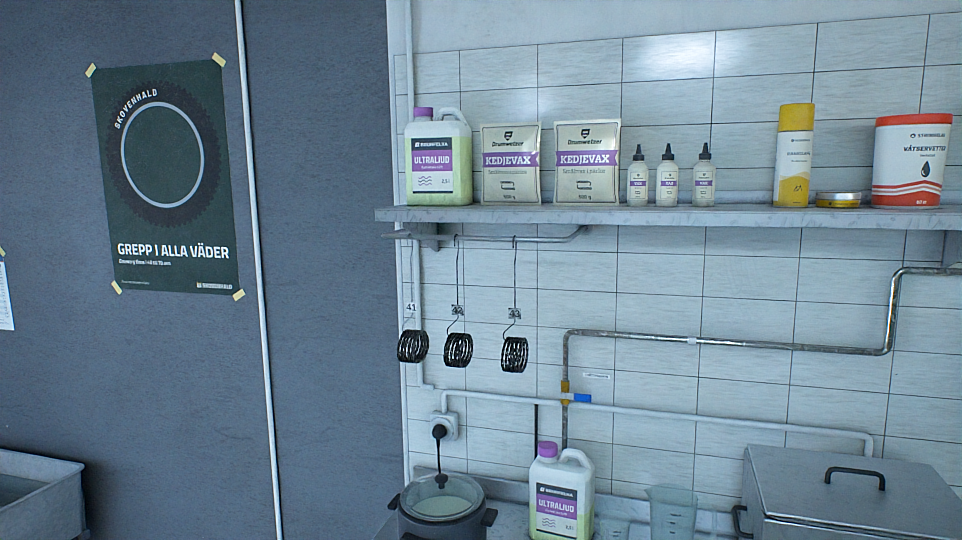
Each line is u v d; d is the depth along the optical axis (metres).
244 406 1.886
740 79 1.304
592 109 1.409
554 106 1.434
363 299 1.691
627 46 1.362
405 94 1.543
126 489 2.109
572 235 1.252
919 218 1.042
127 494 2.112
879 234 1.273
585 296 1.488
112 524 2.162
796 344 1.330
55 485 1.971
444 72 1.502
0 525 1.812
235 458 1.933
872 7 1.217
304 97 1.641
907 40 1.202
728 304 1.389
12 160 2.012
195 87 1.741
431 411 1.675
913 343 1.288
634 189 1.289
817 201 1.196
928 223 1.039
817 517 1.019
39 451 2.216
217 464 1.961
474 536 1.335
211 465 1.969
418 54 1.515
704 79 1.326
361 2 1.546
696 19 1.318
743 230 1.353
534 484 1.432
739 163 1.332
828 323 1.332
